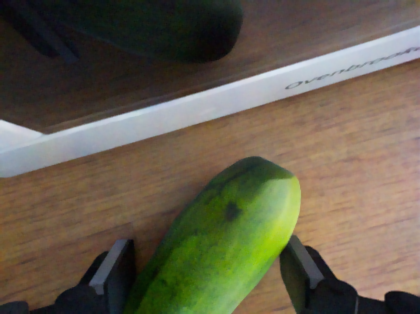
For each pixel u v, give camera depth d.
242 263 0.120
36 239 0.164
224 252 0.118
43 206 0.165
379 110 0.171
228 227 0.119
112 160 0.168
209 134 0.170
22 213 0.165
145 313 0.123
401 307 0.094
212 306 0.121
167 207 0.166
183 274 0.120
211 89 0.109
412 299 0.095
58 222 0.165
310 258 0.122
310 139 0.170
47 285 0.162
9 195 0.166
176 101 0.109
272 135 0.170
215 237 0.119
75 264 0.163
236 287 0.123
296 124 0.170
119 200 0.166
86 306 0.097
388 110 0.171
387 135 0.170
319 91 0.172
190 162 0.168
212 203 0.126
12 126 0.089
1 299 0.161
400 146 0.169
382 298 0.162
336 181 0.167
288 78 0.121
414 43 0.127
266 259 0.125
